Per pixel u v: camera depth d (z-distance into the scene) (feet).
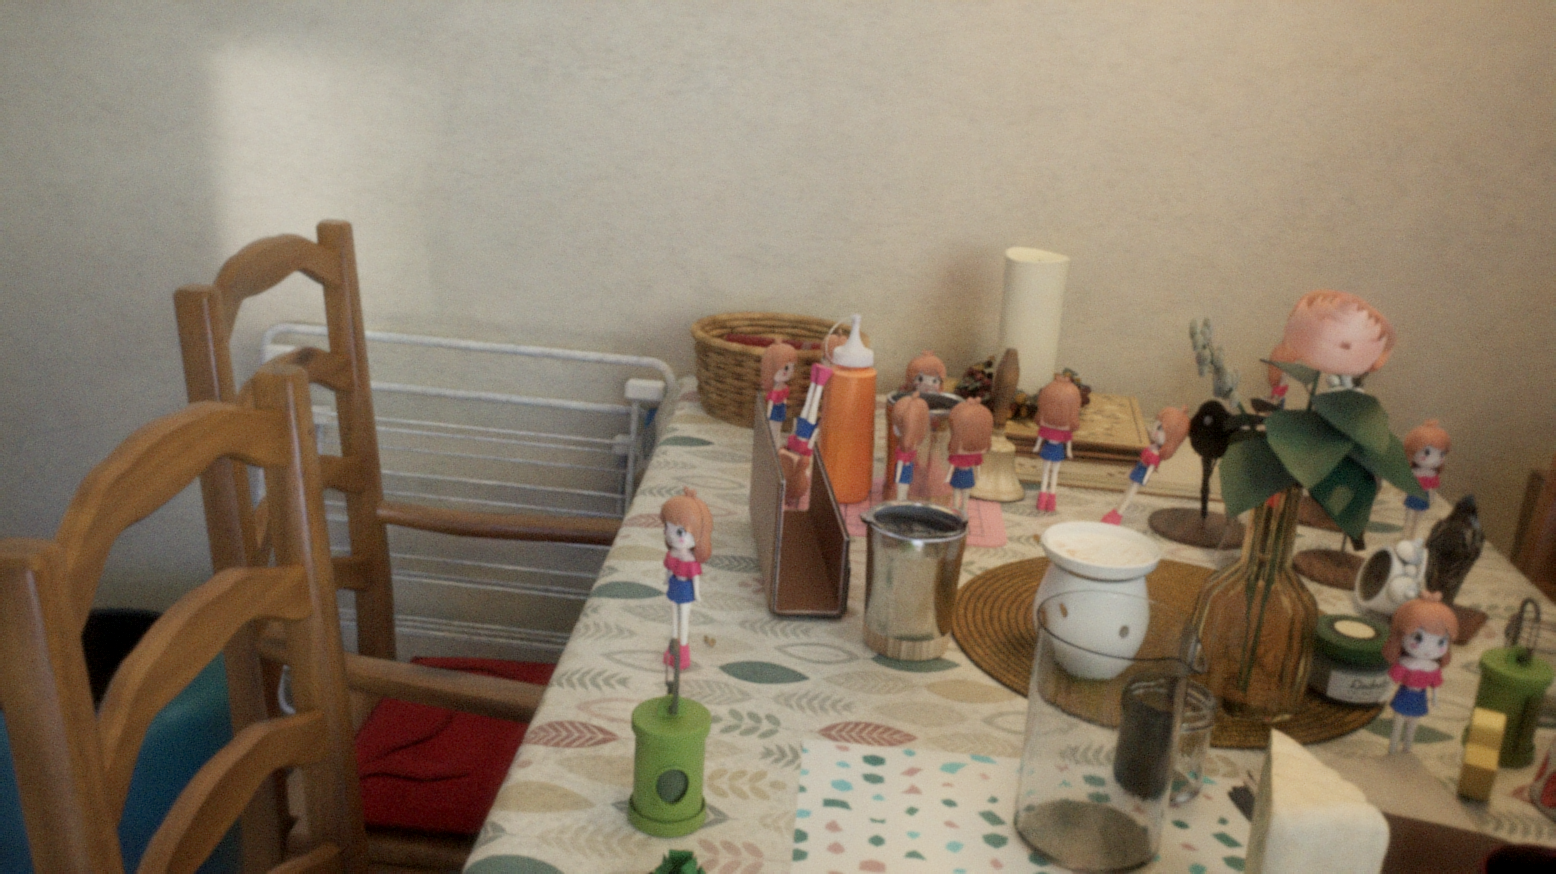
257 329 6.954
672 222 6.581
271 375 3.651
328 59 6.536
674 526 3.753
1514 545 6.148
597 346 6.792
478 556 7.176
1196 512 5.266
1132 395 6.581
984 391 5.870
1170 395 6.562
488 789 5.077
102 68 6.662
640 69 6.397
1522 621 3.694
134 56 6.630
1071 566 3.835
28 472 7.314
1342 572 4.792
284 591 3.692
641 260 6.648
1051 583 3.932
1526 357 6.341
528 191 6.612
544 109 6.495
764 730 3.619
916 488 5.068
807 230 6.524
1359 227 6.258
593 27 6.366
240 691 4.787
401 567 7.240
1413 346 6.380
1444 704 4.002
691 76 6.382
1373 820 2.652
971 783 3.444
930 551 3.916
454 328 6.843
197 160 6.741
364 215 6.730
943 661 4.045
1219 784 3.516
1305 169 6.213
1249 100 6.156
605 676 3.811
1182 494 5.450
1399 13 5.992
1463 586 4.808
